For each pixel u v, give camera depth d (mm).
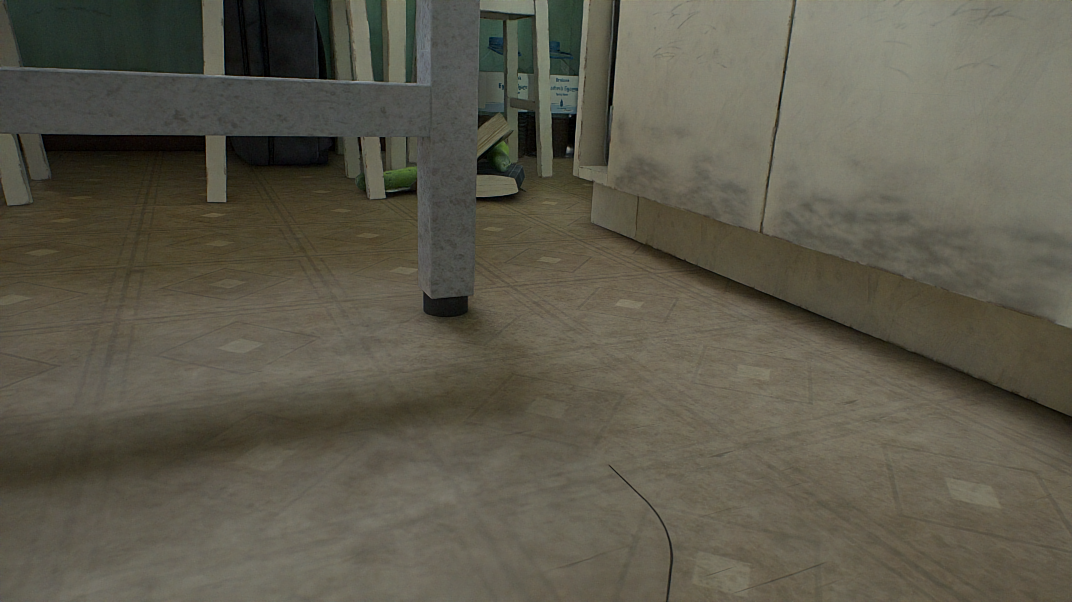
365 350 619
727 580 356
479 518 395
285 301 735
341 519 388
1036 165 508
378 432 482
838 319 754
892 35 600
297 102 592
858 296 729
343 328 668
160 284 770
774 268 832
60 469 421
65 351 586
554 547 374
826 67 665
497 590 341
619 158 1000
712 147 820
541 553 369
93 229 995
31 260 834
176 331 640
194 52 1811
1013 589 359
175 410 498
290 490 412
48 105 520
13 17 1635
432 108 643
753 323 741
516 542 376
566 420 512
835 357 659
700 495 428
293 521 384
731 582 354
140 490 405
